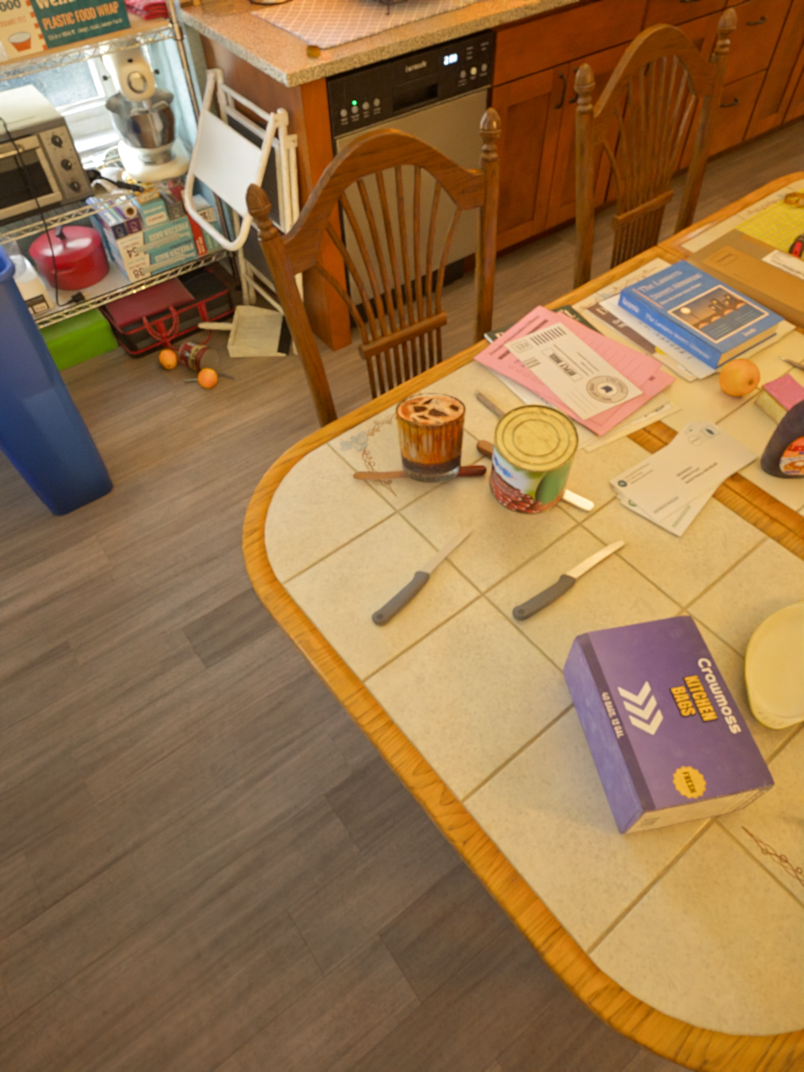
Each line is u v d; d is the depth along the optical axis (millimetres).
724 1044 670
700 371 1257
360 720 875
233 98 2152
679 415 1198
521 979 1342
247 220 2037
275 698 1703
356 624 959
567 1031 1292
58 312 2494
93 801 1561
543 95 2332
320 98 1866
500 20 2017
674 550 1025
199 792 1569
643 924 733
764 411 1198
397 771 838
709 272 1425
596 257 2850
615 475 1117
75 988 1347
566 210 2776
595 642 821
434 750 850
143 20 2023
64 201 2165
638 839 784
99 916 1421
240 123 2096
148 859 1486
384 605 962
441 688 899
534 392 1233
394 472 1120
